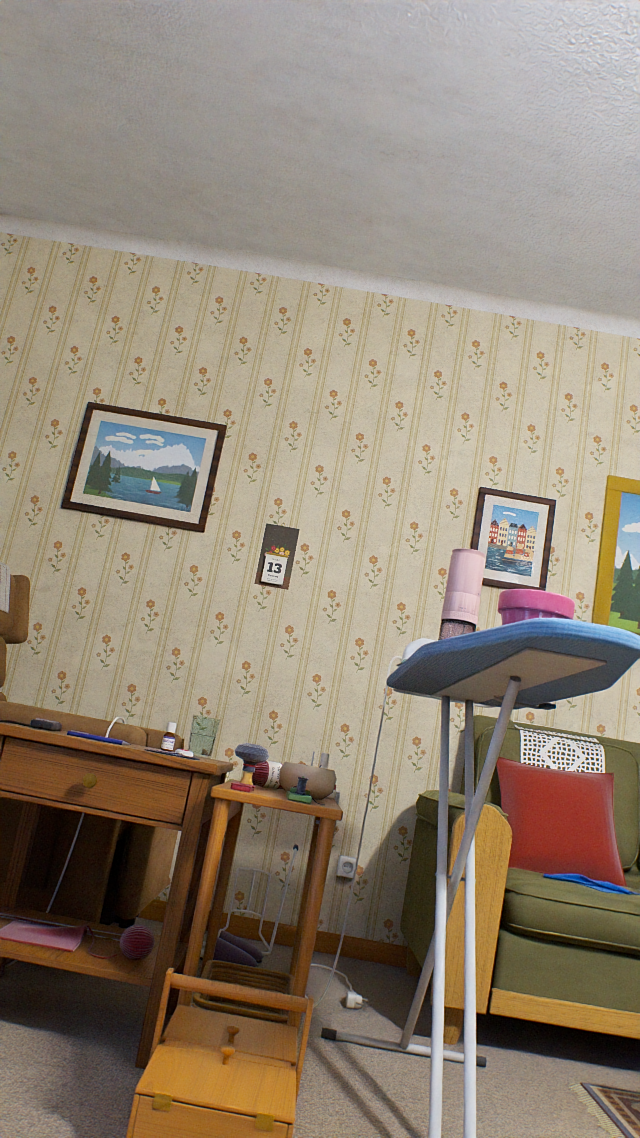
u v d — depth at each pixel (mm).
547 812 2625
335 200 3025
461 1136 1575
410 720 3099
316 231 3226
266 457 3311
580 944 2162
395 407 3362
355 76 2449
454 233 3086
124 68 2573
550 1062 2124
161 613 3175
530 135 2549
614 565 3214
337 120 2636
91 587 3193
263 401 3362
